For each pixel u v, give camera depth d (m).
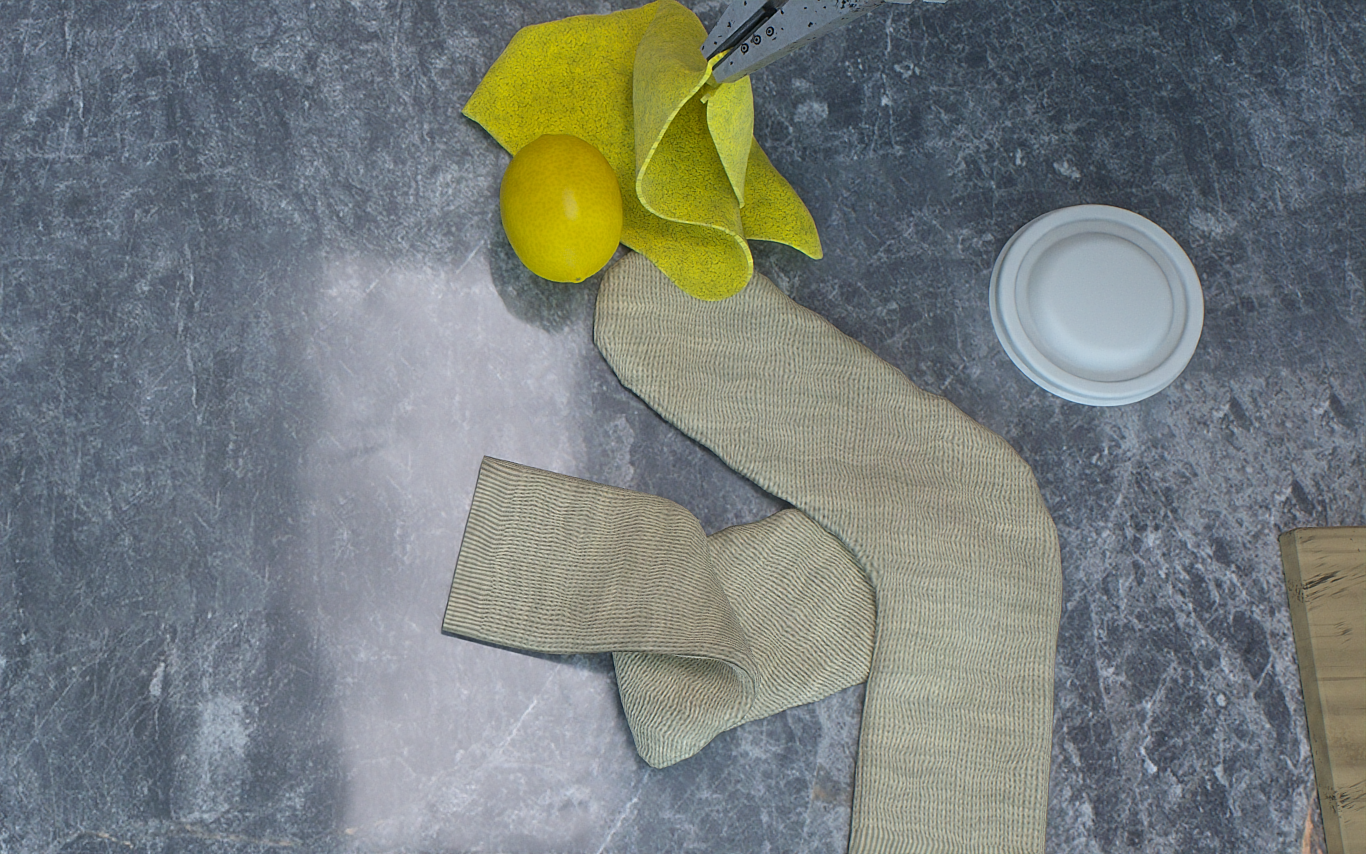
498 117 0.814
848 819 0.757
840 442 0.783
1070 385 0.790
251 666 0.770
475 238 0.812
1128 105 0.827
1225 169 0.821
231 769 0.760
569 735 0.764
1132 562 0.781
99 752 0.762
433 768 0.761
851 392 0.788
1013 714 0.758
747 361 0.791
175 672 0.769
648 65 0.757
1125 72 0.831
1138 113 0.826
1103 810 0.758
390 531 0.783
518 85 0.814
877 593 0.762
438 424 0.793
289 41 0.832
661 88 0.735
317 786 0.759
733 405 0.787
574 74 0.814
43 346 0.800
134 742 0.762
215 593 0.776
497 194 0.816
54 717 0.765
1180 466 0.790
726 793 0.759
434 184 0.817
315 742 0.763
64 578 0.778
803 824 0.756
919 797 0.751
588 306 0.805
